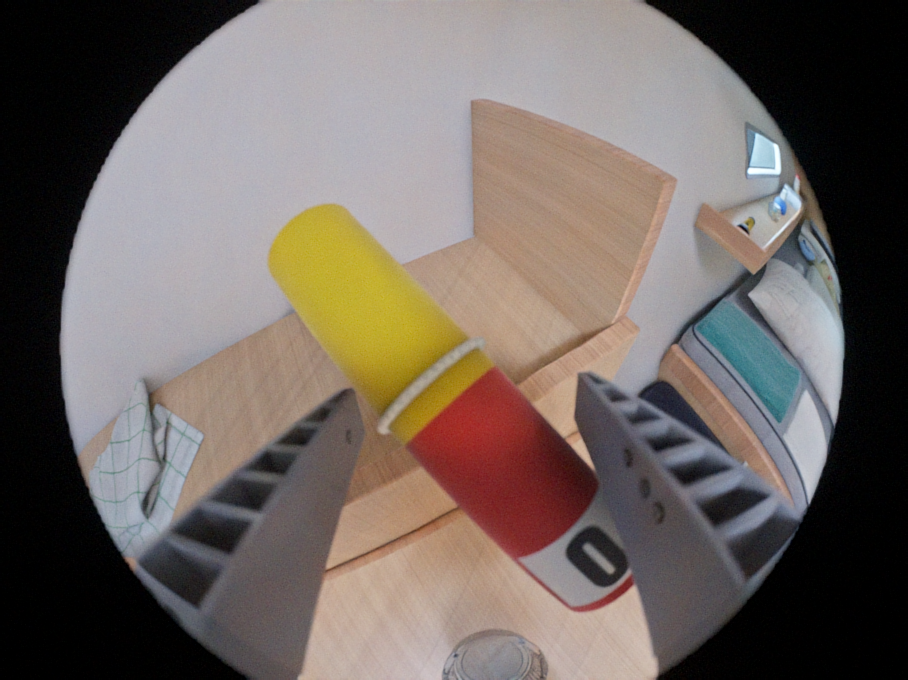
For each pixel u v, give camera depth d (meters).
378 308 0.081
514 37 0.230
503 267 0.300
